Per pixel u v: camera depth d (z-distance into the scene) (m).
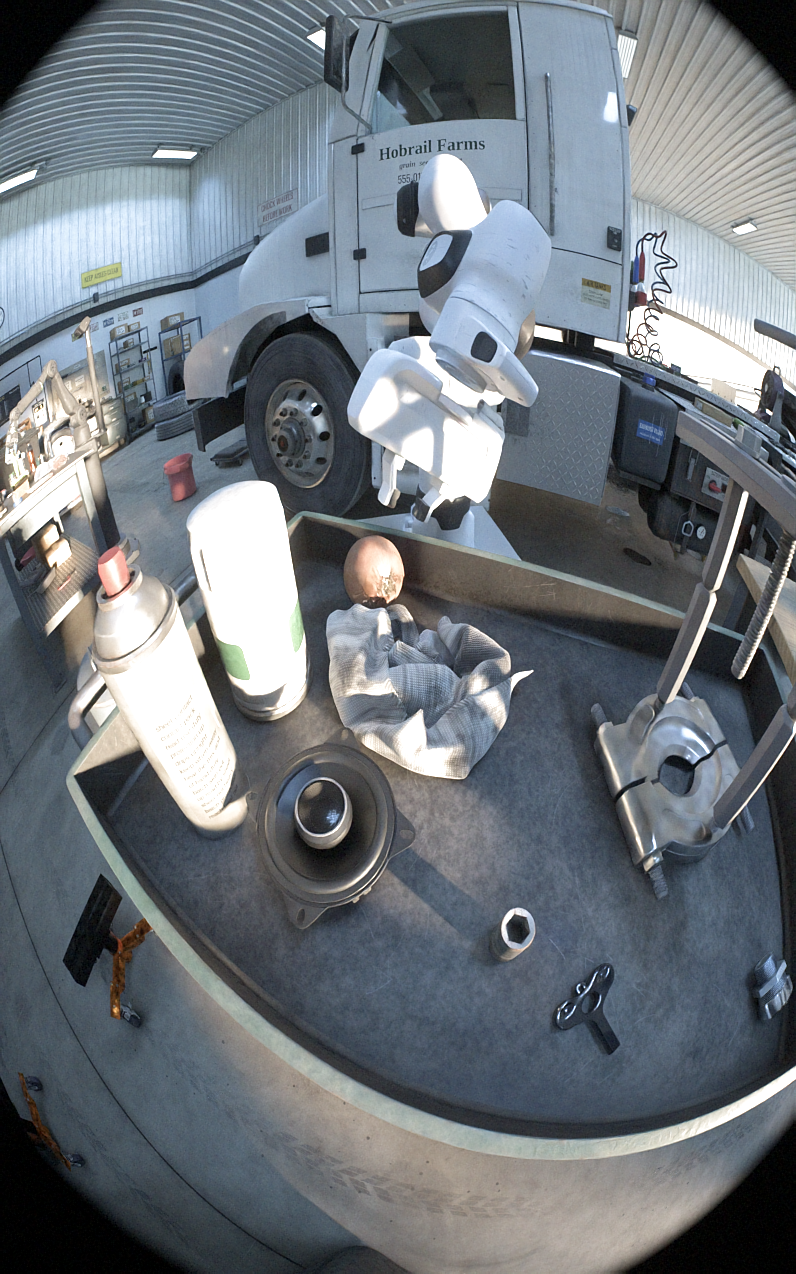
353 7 1.517
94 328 4.309
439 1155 0.380
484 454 0.400
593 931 0.190
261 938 0.196
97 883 0.581
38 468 1.195
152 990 0.582
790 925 0.108
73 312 3.661
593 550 2.176
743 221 3.284
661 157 3.396
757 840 0.188
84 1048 0.325
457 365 0.319
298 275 2.049
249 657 0.288
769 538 1.346
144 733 0.173
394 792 0.284
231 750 0.248
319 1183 0.301
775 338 0.105
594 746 0.290
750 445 0.152
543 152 0.948
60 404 4.084
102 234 3.508
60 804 0.900
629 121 0.751
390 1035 0.157
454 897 0.223
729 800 0.173
